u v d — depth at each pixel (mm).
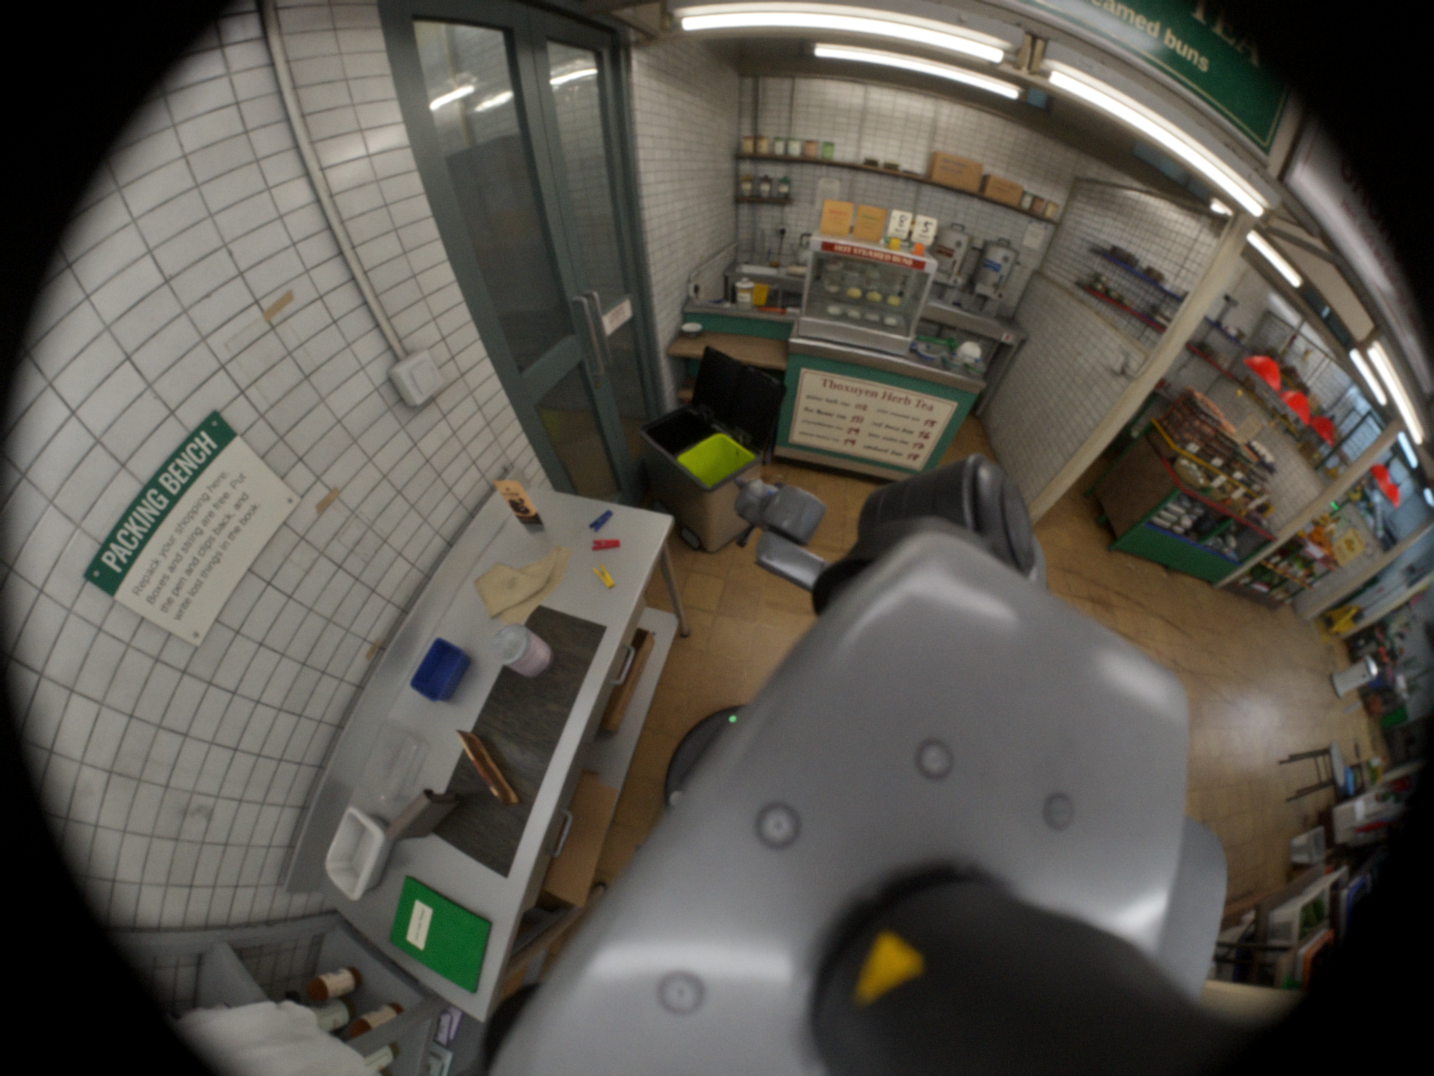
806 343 1576
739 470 1539
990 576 114
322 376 391
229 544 287
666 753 1328
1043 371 1907
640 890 65
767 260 2516
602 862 1070
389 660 607
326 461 439
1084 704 85
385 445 554
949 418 1681
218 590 272
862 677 95
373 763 536
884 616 106
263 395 302
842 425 1920
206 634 252
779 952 55
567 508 960
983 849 66
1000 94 1100
